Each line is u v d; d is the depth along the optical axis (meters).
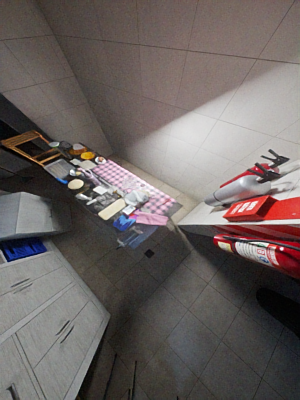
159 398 0.972
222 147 0.870
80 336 0.902
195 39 0.523
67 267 1.410
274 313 1.087
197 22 0.482
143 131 1.299
